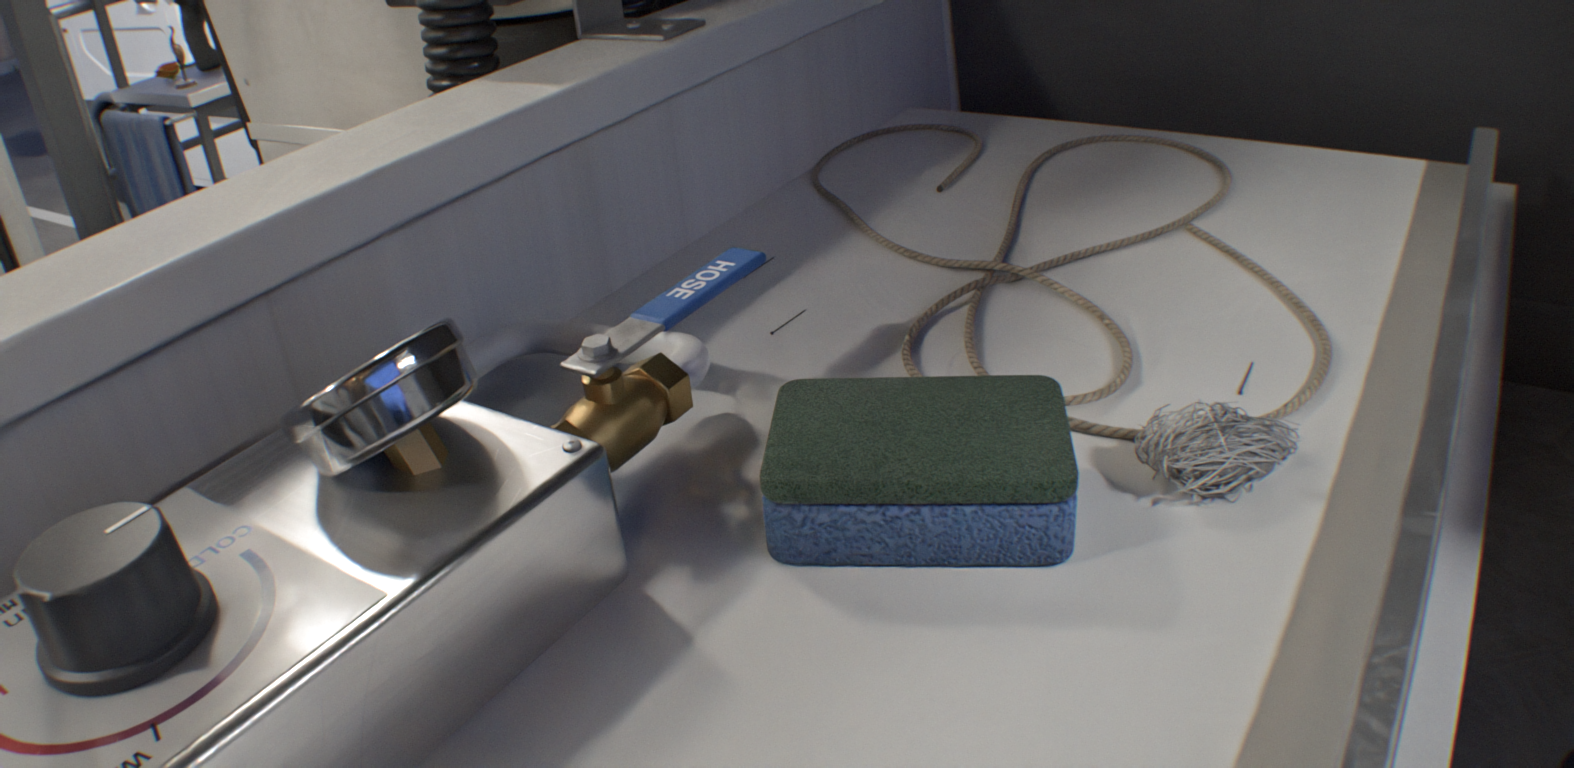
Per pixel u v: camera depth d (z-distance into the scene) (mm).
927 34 775
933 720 285
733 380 459
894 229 579
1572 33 558
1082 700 284
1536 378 665
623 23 578
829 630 321
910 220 587
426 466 326
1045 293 494
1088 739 272
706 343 491
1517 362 669
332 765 264
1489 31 583
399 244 440
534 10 705
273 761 249
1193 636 298
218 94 2855
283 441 352
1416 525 291
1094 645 301
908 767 273
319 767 261
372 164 413
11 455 328
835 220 599
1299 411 386
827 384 382
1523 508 537
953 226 573
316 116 1338
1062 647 302
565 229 517
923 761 274
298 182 406
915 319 487
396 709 279
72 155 2927
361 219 405
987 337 464
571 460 322
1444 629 312
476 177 446
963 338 466
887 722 287
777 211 622
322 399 300
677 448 418
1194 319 456
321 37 1242
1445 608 319
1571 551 504
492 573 299
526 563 309
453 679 294
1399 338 421
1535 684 438
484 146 446
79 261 362
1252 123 699
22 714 248
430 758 294
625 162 541
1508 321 662
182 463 379
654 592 346
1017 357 446
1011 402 357
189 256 352
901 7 737
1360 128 658
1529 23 569
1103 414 402
